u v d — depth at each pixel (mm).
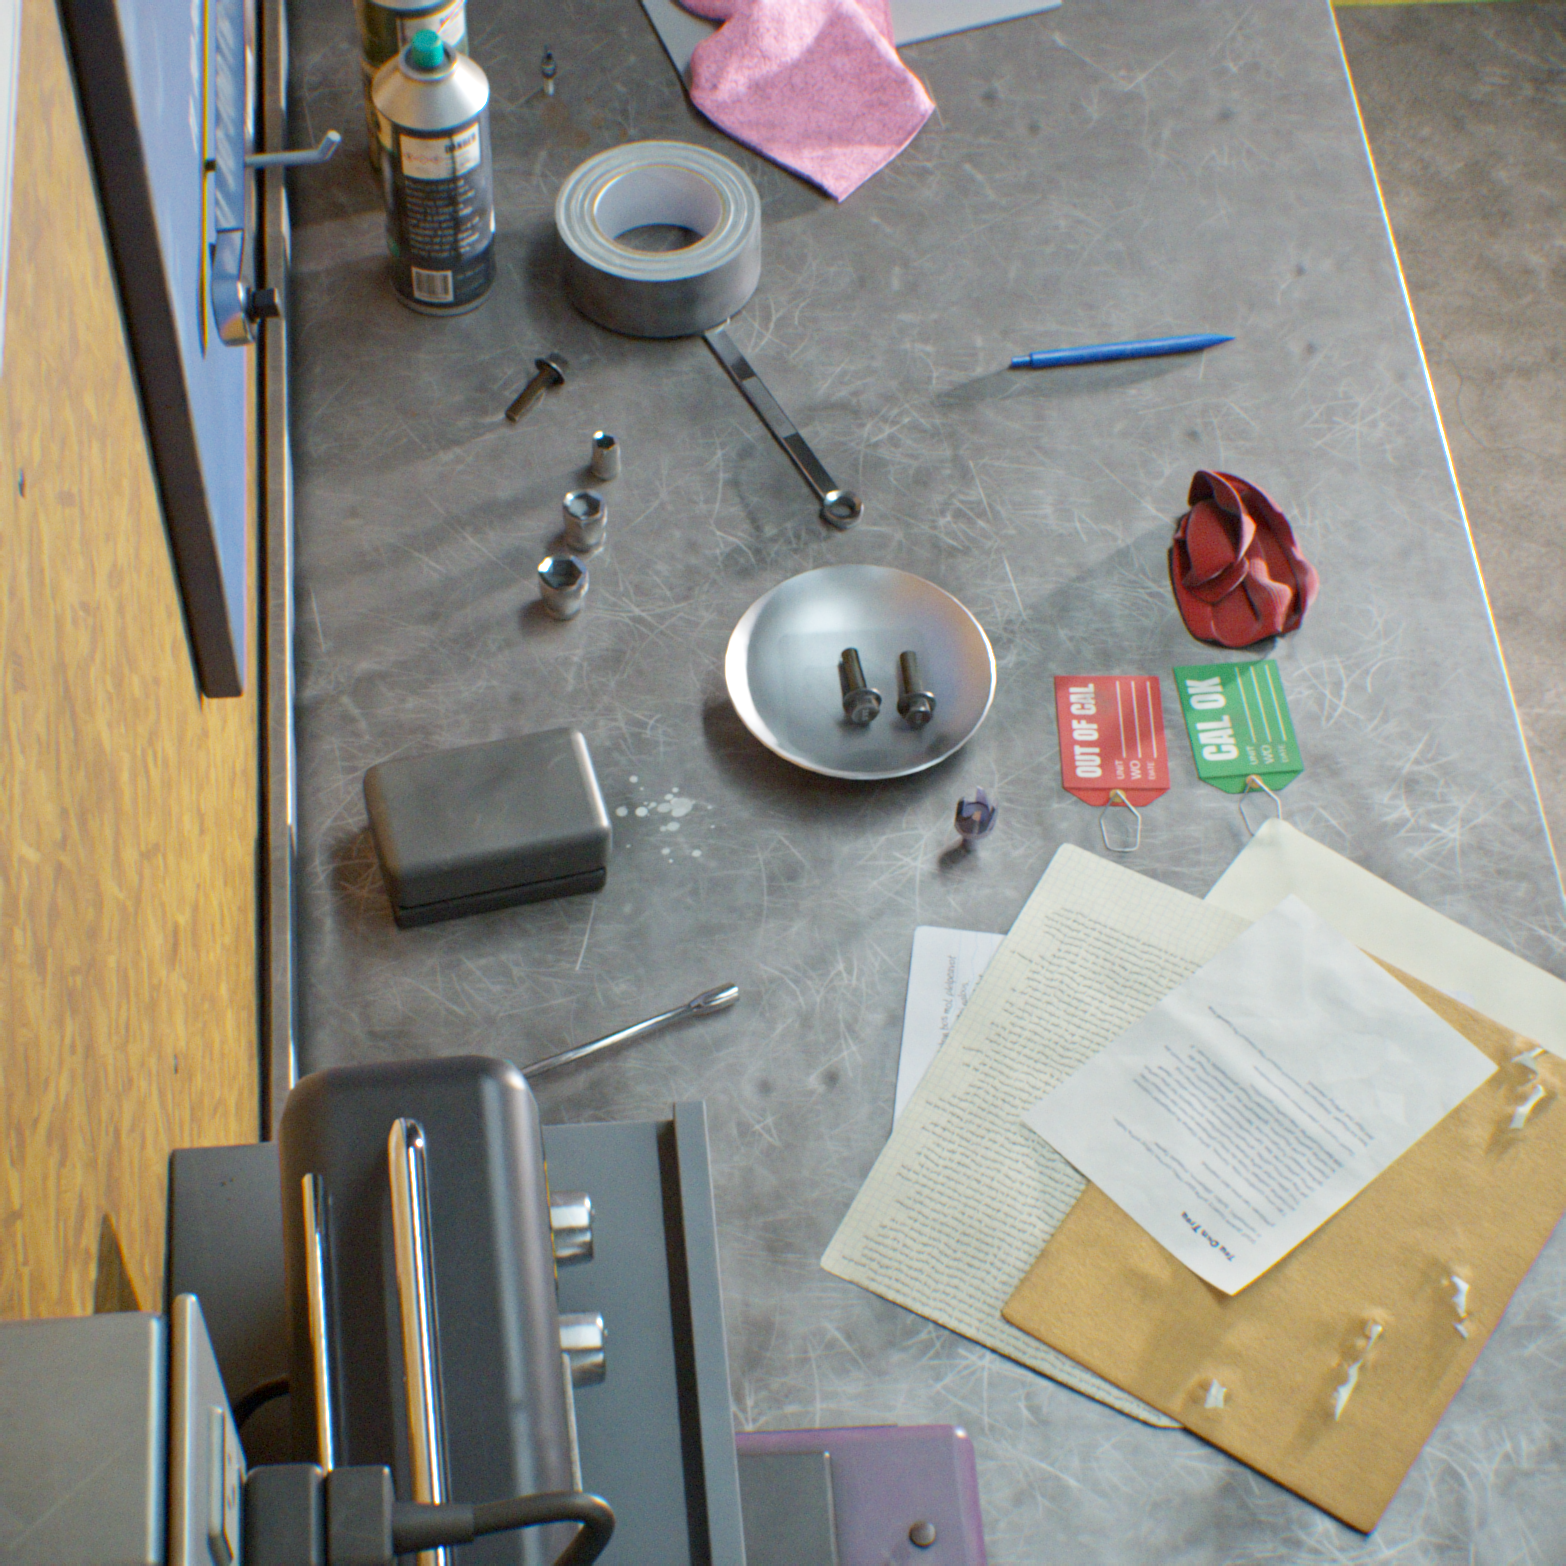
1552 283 3202
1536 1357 1603
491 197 1898
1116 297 1980
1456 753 1802
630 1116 1656
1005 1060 1680
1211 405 1935
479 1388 989
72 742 994
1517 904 1749
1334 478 1908
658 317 1924
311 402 1908
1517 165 3290
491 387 1920
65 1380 742
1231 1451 1563
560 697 1798
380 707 1790
